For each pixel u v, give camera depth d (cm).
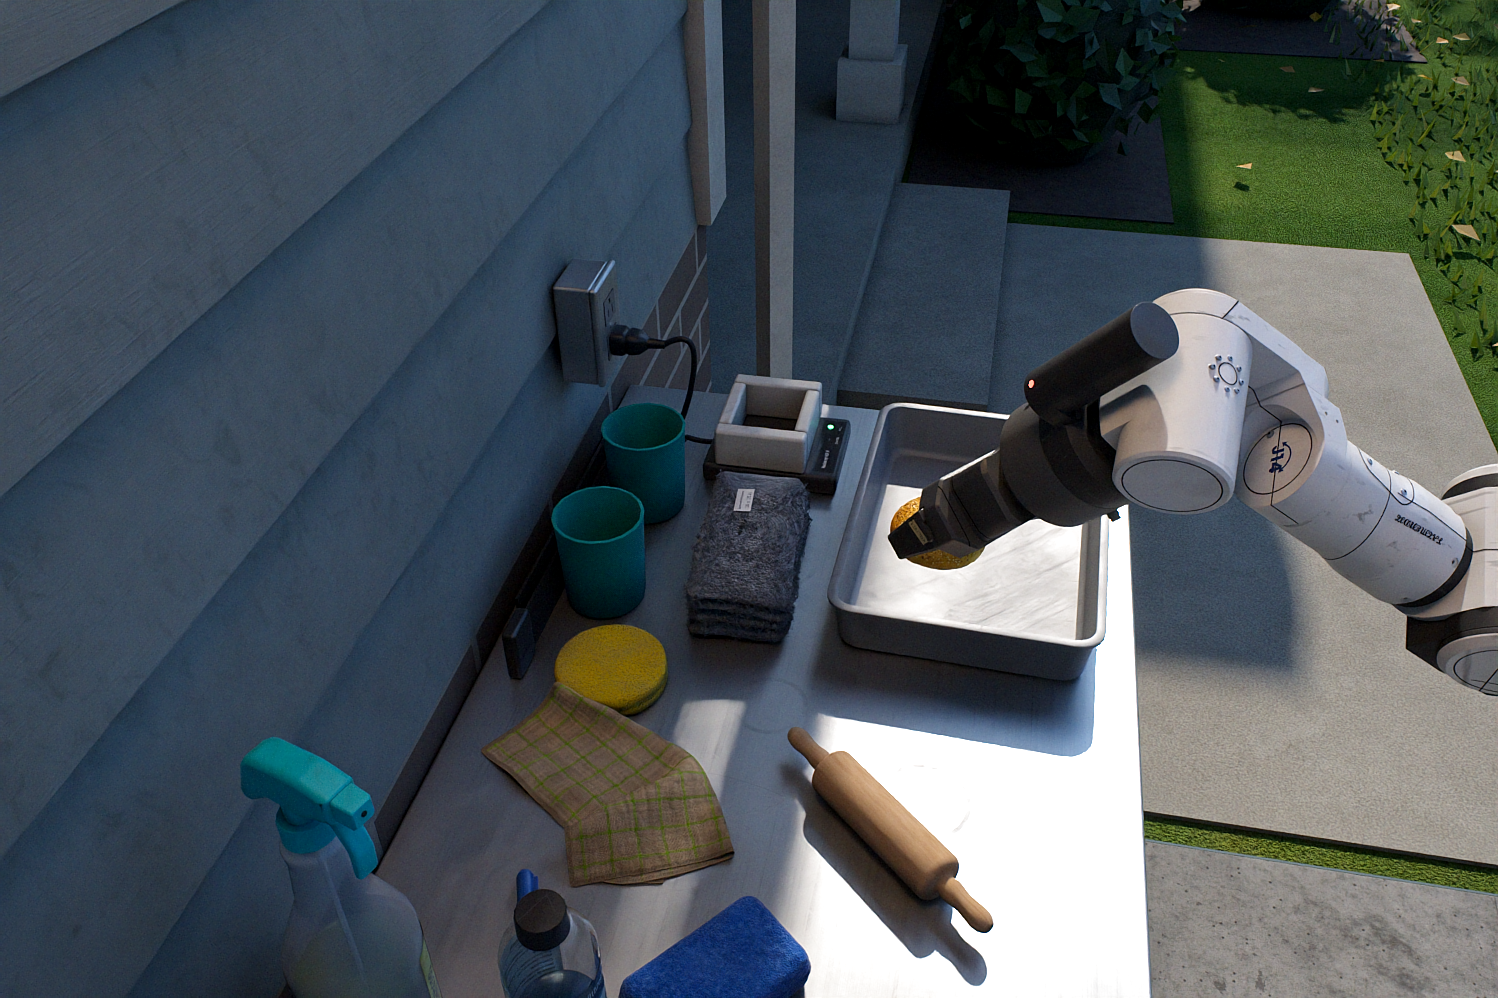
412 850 101.0
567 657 114.6
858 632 116.4
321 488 86.6
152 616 68.8
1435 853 200.4
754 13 178.2
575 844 98.8
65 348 60.0
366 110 85.3
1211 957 187.4
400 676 101.7
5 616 58.8
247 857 82.6
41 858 63.4
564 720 111.0
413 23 90.9
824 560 128.5
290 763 68.3
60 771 62.8
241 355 75.2
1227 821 205.9
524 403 123.4
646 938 94.4
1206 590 250.3
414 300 95.8
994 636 111.4
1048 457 76.9
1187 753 217.4
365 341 89.1
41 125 57.8
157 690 71.2
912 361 304.7
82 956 66.6
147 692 70.4
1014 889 97.3
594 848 99.1
